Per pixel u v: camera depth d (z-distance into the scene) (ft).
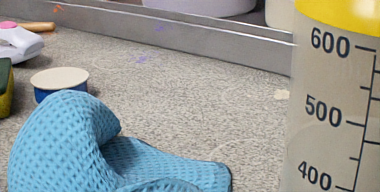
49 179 1.001
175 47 2.092
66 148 1.016
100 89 1.725
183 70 1.882
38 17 2.604
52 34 2.388
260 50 1.843
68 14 2.442
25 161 1.022
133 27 2.200
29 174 1.006
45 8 2.542
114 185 1.011
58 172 1.006
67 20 2.462
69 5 2.417
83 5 2.356
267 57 1.835
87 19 2.368
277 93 1.667
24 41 1.865
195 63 1.952
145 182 0.890
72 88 1.570
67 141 1.020
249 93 1.671
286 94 1.654
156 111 1.553
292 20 1.753
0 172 1.224
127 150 1.295
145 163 1.222
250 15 2.121
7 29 1.925
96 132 1.087
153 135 1.407
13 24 1.949
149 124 1.471
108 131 1.179
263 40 1.821
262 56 1.847
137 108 1.576
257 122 1.469
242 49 1.892
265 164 1.249
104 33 2.327
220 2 2.037
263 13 2.157
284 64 1.799
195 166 1.218
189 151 1.320
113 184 1.010
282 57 1.795
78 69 1.692
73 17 2.426
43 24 2.390
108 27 2.297
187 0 2.032
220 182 1.155
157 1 2.107
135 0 2.426
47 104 1.073
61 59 2.033
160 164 1.219
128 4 2.176
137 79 1.805
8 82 1.586
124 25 2.230
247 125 1.453
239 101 1.612
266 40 1.813
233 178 1.194
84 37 2.318
